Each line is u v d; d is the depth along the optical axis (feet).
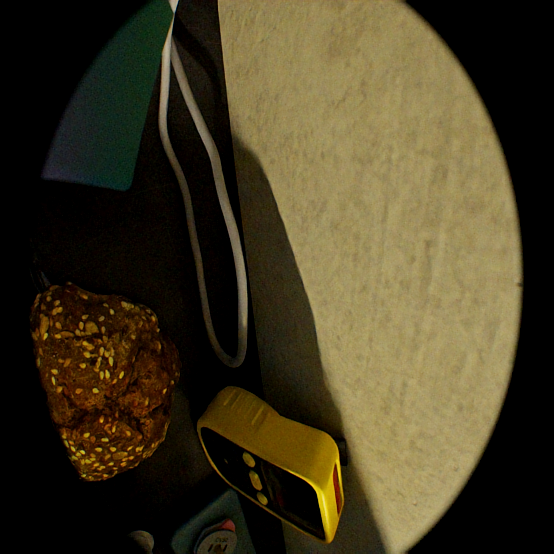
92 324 0.402
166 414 0.515
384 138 0.314
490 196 0.225
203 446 0.621
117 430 0.389
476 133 0.221
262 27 0.451
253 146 0.566
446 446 0.319
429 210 0.287
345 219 0.398
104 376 0.385
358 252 0.391
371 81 0.308
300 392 0.622
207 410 0.593
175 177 0.550
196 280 0.613
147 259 0.528
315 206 0.447
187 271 0.595
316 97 0.390
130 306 0.472
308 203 0.460
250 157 0.585
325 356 0.512
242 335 0.477
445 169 0.261
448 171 0.258
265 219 0.588
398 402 0.382
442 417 0.320
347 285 0.424
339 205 0.402
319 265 0.470
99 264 0.461
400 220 0.322
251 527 0.845
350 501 0.541
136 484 0.543
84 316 0.400
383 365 0.394
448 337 0.297
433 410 0.331
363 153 0.346
